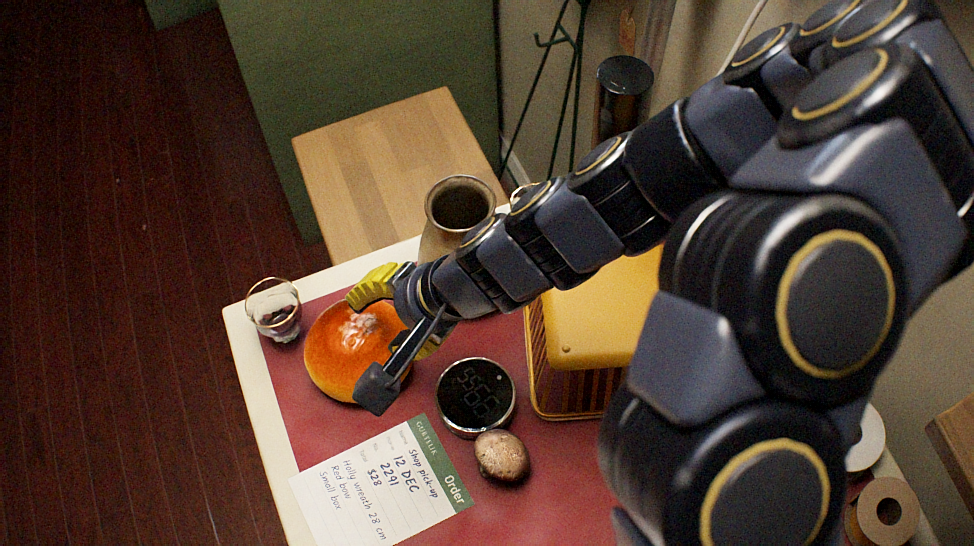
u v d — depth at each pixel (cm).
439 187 68.8
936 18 23.3
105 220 177.9
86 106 199.7
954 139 20.4
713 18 75.2
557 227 44.3
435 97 129.2
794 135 22.0
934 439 42.3
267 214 176.2
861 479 65.2
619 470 23.3
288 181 152.7
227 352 158.3
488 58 147.6
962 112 21.4
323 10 123.9
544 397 67.7
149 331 161.5
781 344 19.3
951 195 20.4
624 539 23.8
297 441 69.5
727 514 19.3
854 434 20.7
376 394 52.1
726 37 74.4
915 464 66.1
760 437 19.5
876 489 61.4
